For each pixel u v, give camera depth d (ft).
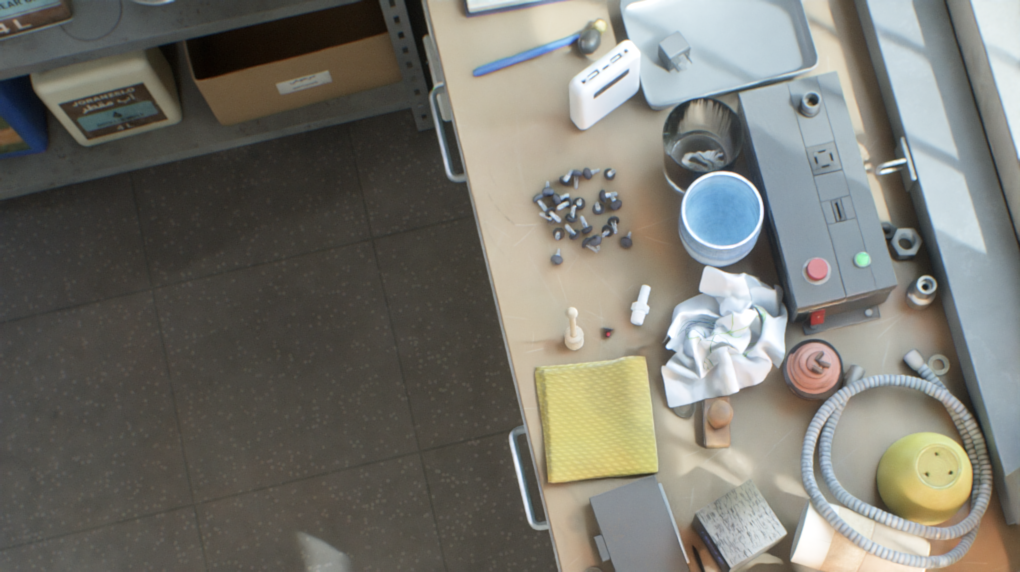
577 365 5.272
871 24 5.350
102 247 8.622
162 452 8.408
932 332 5.292
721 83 5.455
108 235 8.635
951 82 5.283
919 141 5.245
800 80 5.244
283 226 8.642
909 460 4.994
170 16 7.105
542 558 8.297
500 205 5.380
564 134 5.427
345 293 8.570
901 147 5.277
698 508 5.183
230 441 8.418
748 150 5.302
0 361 8.504
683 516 5.178
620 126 5.432
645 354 5.281
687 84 5.454
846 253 5.132
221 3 7.116
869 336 5.290
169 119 8.227
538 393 5.248
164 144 8.314
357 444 8.414
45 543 8.319
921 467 4.975
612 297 5.318
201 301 8.563
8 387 8.477
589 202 5.381
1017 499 4.929
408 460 8.397
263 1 7.117
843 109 5.224
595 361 5.277
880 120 5.433
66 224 8.647
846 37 5.491
